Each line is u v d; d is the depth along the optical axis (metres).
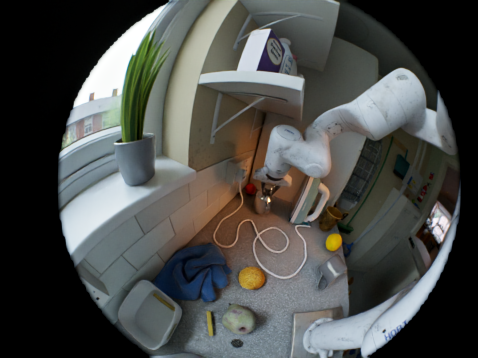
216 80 0.153
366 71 0.263
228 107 0.296
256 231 0.440
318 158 0.213
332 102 0.435
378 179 0.901
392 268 0.532
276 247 0.407
